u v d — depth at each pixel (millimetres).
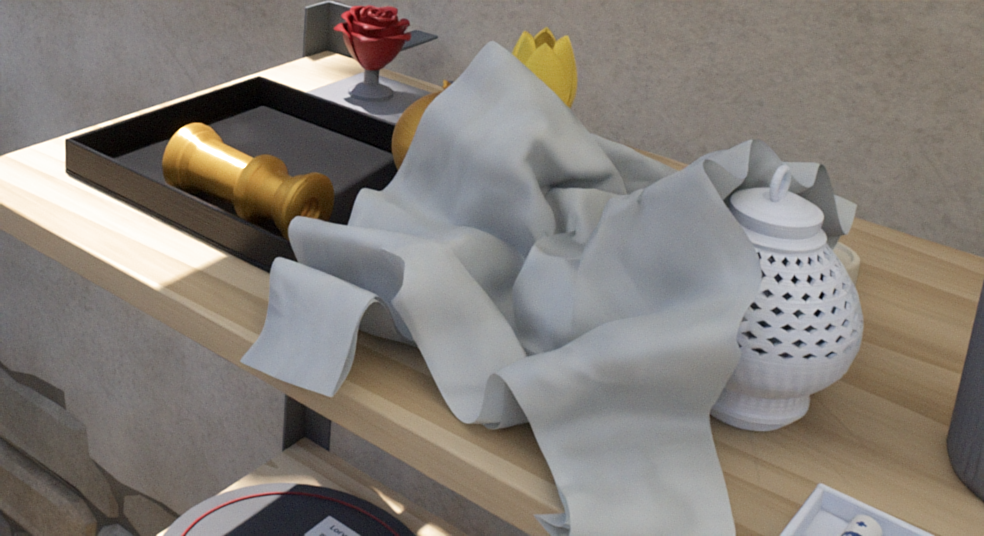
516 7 984
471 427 487
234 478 1339
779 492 455
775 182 473
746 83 860
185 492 1409
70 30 1409
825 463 473
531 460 468
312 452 1031
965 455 460
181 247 626
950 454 471
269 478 996
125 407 1465
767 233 470
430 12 1048
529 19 977
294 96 800
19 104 1510
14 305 1607
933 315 587
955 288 614
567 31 954
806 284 462
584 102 954
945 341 564
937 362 546
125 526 1545
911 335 568
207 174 652
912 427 498
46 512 1636
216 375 1333
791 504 449
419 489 1148
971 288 614
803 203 477
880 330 571
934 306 595
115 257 613
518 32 987
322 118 786
